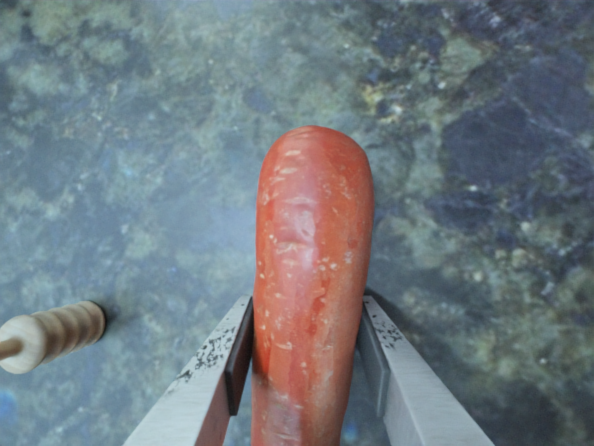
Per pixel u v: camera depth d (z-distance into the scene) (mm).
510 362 92
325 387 65
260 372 70
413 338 96
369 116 105
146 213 113
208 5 118
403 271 99
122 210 114
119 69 120
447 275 97
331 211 63
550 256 93
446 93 102
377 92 105
